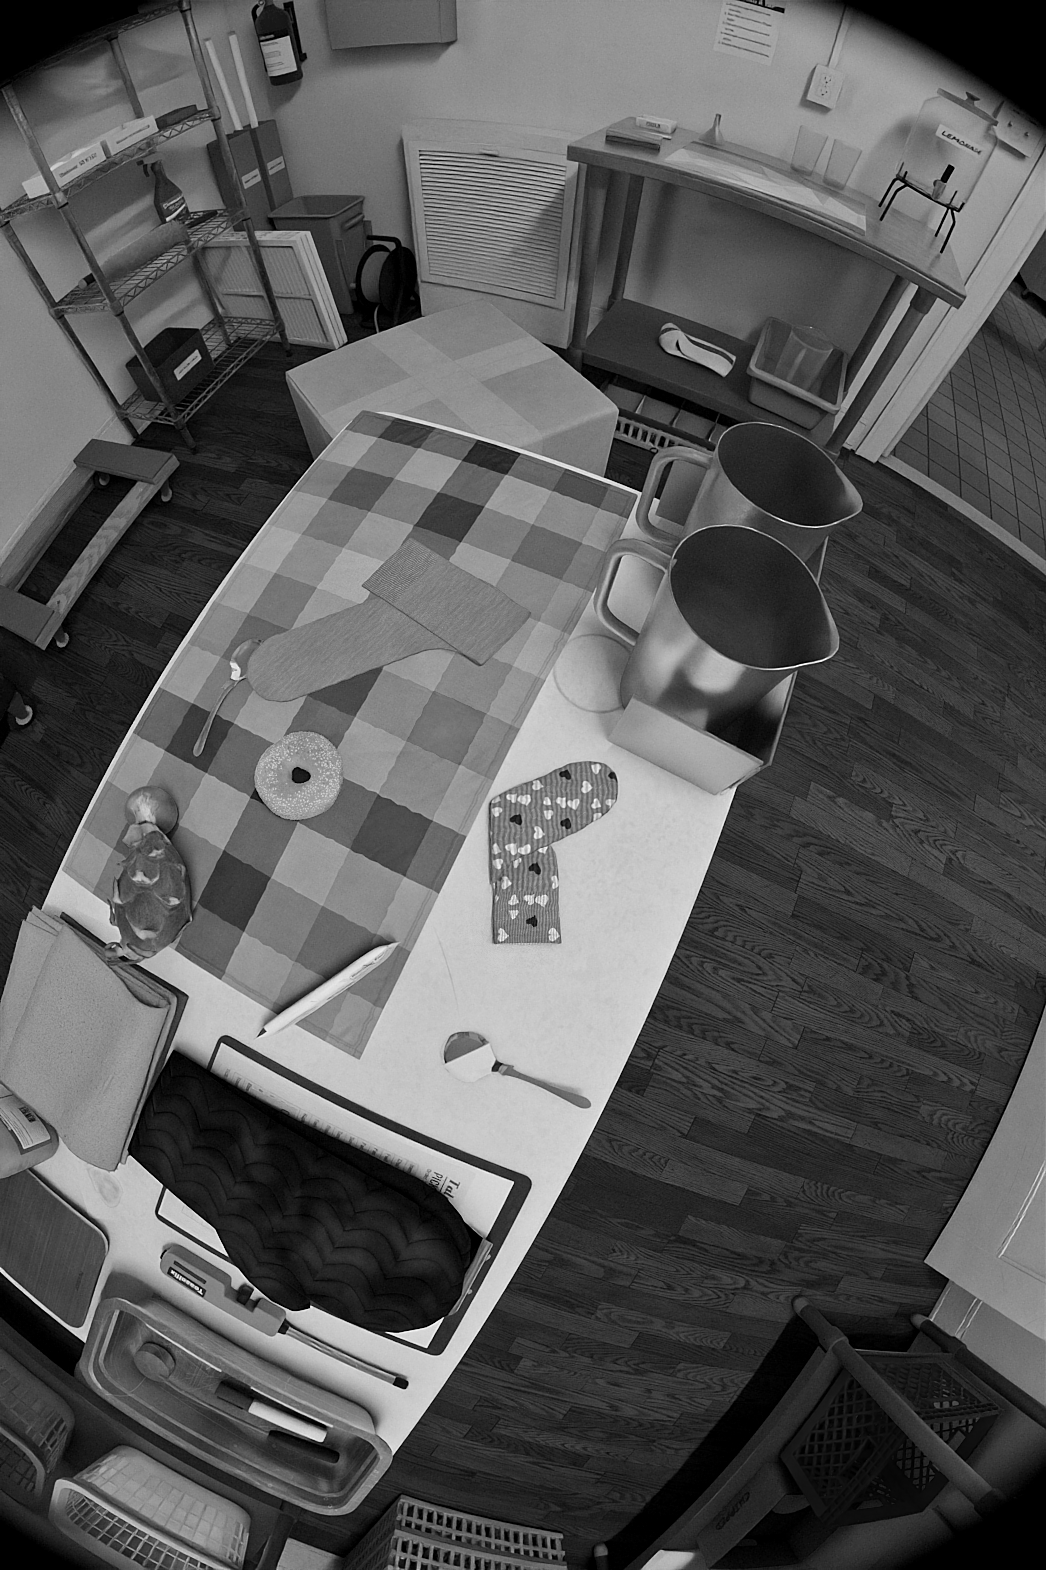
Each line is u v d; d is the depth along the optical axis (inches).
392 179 48.78
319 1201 15.23
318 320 60.73
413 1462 34.55
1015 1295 26.18
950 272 26.36
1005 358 74.21
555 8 21.93
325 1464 13.61
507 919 19.37
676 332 50.40
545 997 18.98
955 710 52.97
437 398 36.46
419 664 21.77
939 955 46.81
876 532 58.51
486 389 36.70
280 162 46.34
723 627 19.48
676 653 15.26
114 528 52.68
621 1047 18.56
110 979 17.32
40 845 49.33
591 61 27.67
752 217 39.66
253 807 20.46
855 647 54.47
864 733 52.15
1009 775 51.23
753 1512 23.04
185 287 53.78
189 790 20.59
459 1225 16.04
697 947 47.47
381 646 21.86
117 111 25.94
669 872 19.96
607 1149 43.46
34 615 48.93
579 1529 31.35
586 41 25.34
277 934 19.38
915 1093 43.65
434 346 38.09
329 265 58.92
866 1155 42.42
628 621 22.28
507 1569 25.69
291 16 23.95
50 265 35.30
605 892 19.81
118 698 53.00
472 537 23.17
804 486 17.37
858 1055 44.83
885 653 54.40
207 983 18.98
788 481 17.79
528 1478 33.97
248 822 20.33
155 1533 17.71
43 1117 16.22
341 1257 14.67
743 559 16.04
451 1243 14.98
